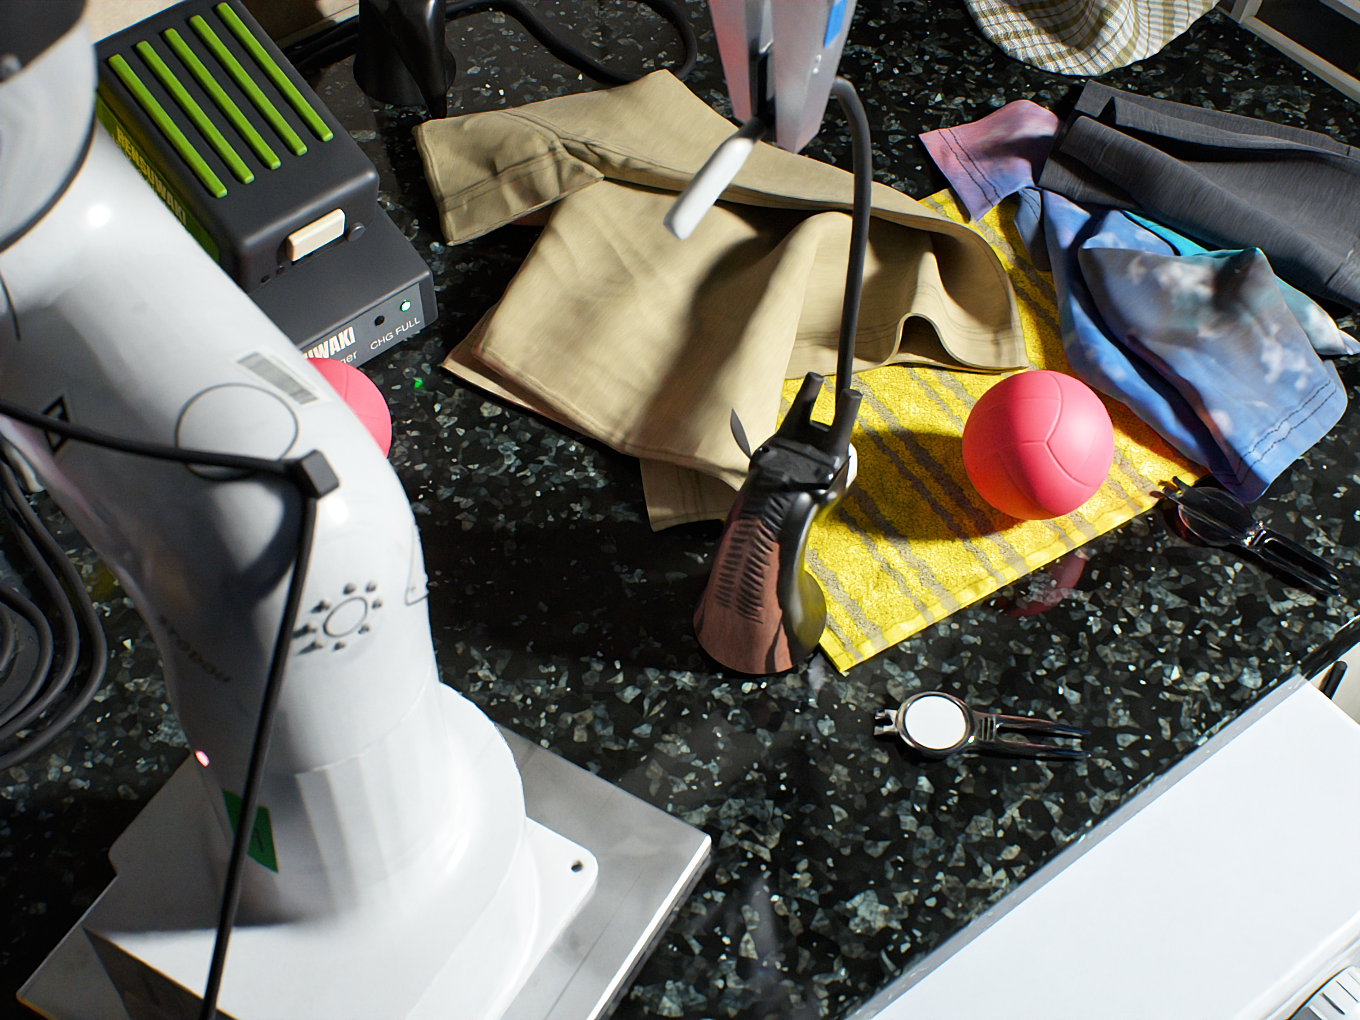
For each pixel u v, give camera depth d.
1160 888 0.810
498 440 0.889
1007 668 0.812
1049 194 0.973
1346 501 0.866
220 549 0.501
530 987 0.714
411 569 0.543
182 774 0.683
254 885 0.647
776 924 0.741
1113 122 1.002
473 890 0.656
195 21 0.852
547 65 1.051
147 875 0.659
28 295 0.542
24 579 0.841
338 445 0.517
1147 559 0.847
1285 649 0.818
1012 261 0.954
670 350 0.902
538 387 0.896
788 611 0.788
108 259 0.547
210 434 0.508
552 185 0.953
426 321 0.923
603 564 0.845
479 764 0.686
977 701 0.802
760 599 0.776
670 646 0.819
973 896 0.748
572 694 0.805
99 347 0.529
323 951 0.642
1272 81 1.042
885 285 0.938
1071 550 0.850
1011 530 0.852
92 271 0.544
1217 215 0.938
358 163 0.842
